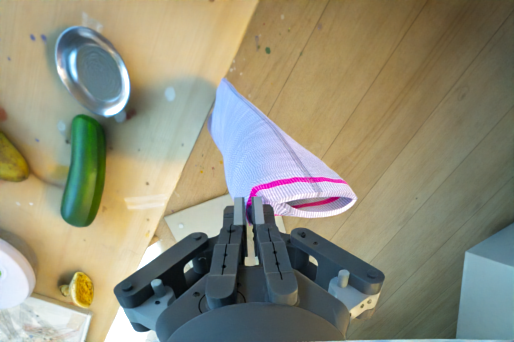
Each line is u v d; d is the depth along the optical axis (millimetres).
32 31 365
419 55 1010
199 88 415
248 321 91
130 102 415
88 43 375
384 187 1266
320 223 1331
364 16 935
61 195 476
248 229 1295
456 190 1312
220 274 136
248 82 997
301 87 1022
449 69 1044
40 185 464
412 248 1467
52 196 475
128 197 489
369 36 965
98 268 558
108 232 520
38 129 422
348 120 1099
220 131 398
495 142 1210
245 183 220
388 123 1121
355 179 1231
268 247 150
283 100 1038
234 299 130
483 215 1403
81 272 559
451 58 1026
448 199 1333
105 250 539
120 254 547
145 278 143
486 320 1490
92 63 387
